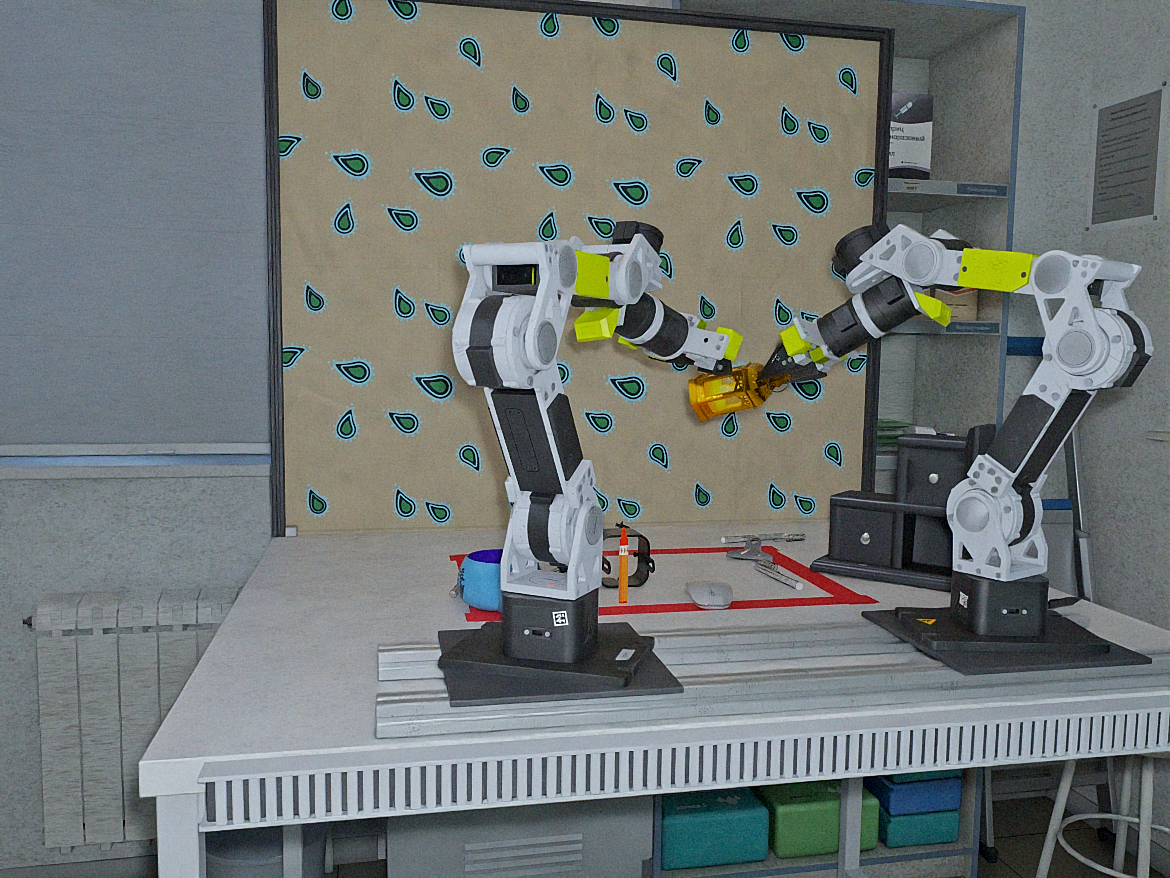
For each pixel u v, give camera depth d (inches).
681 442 71.20
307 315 64.93
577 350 68.93
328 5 63.27
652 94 68.21
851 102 71.28
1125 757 87.45
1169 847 90.95
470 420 67.86
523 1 65.20
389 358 66.31
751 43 69.30
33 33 78.70
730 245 70.47
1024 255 37.25
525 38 66.05
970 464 51.87
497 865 77.09
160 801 30.73
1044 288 36.36
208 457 88.57
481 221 66.66
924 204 91.25
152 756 30.53
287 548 61.77
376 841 91.73
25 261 80.13
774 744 33.21
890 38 70.67
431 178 65.69
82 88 79.85
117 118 80.58
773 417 72.48
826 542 66.16
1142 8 93.44
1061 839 84.12
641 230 40.96
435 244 66.18
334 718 33.84
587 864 78.85
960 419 90.80
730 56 69.08
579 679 33.60
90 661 80.67
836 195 71.76
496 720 32.81
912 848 89.08
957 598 40.60
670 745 32.38
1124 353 34.71
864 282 43.88
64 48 79.28
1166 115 90.63
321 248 64.69
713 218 70.01
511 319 30.48
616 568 57.47
